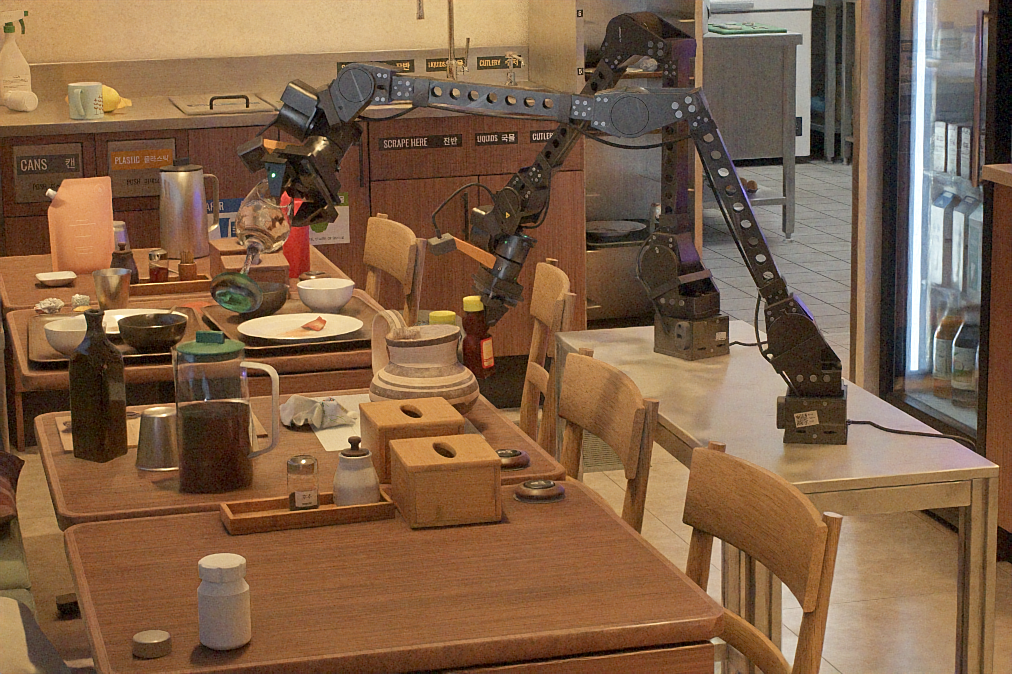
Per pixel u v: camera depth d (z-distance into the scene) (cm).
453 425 307.9
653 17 376.8
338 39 675.0
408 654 242.1
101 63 656.1
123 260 444.8
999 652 447.4
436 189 629.0
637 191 700.3
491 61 686.3
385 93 320.7
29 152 598.4
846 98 1147.7
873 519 538.6
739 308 793.7
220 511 291.3
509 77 674.3
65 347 384.4
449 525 287.2
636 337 393.9
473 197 632.2
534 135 633.2
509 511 292.9
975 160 488.8
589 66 684.7
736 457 294.1
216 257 451.5
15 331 412.8
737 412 339.3
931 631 460.2
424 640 244.9
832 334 747.5
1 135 594.5
